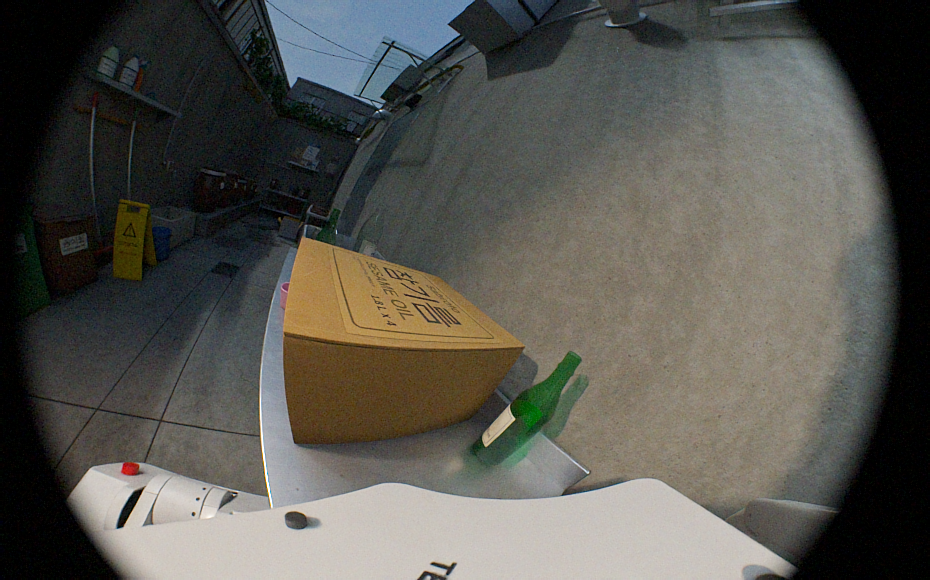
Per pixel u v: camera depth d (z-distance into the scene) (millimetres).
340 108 5563
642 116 214
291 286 146
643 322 232
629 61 187
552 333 353
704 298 146
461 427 311
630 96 224
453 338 221
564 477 206
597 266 313
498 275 466
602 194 314
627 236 273
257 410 531
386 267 350
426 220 722
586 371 288
